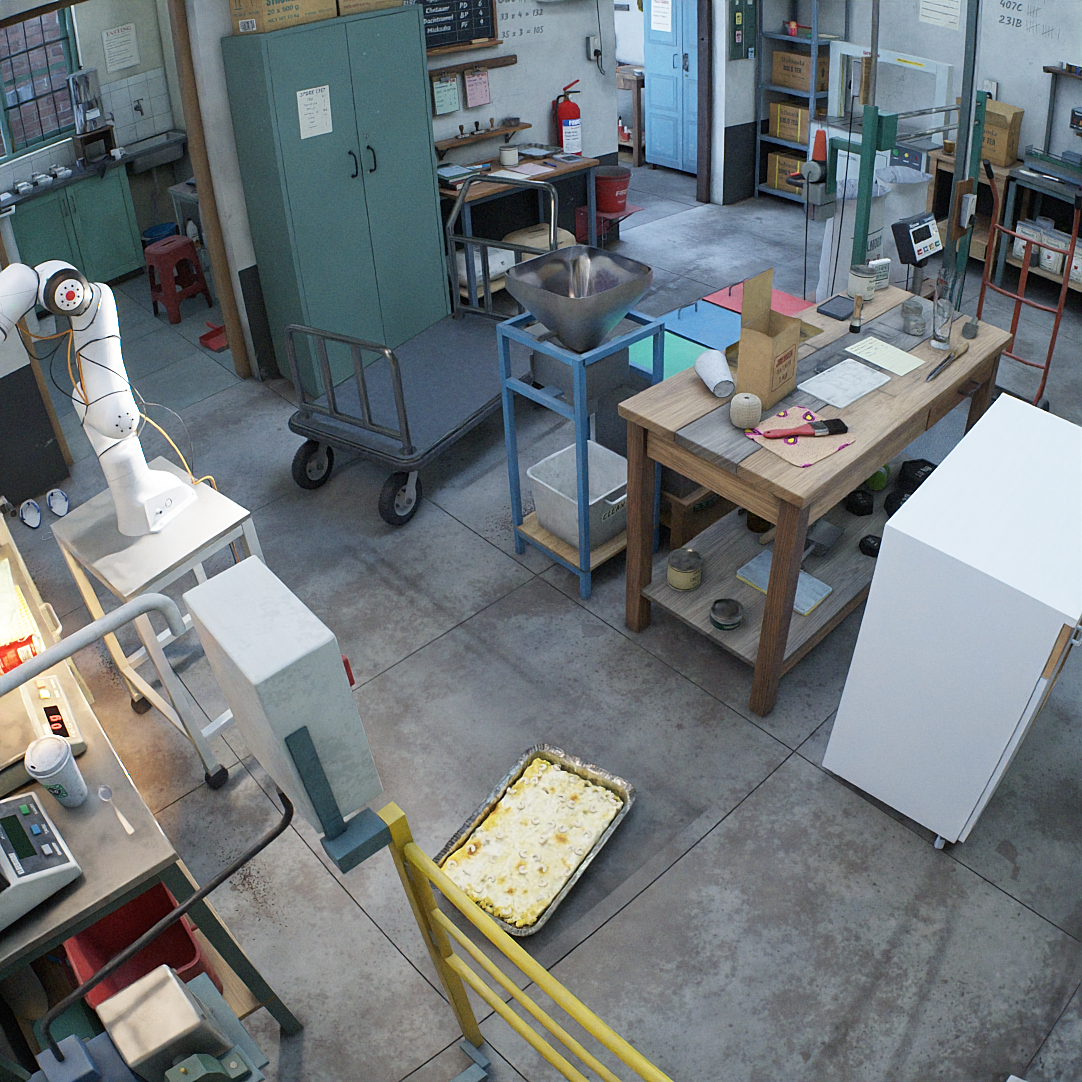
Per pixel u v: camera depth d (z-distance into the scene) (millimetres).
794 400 2282
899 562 1751
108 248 5337
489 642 2771
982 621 1658
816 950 1906
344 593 2972
